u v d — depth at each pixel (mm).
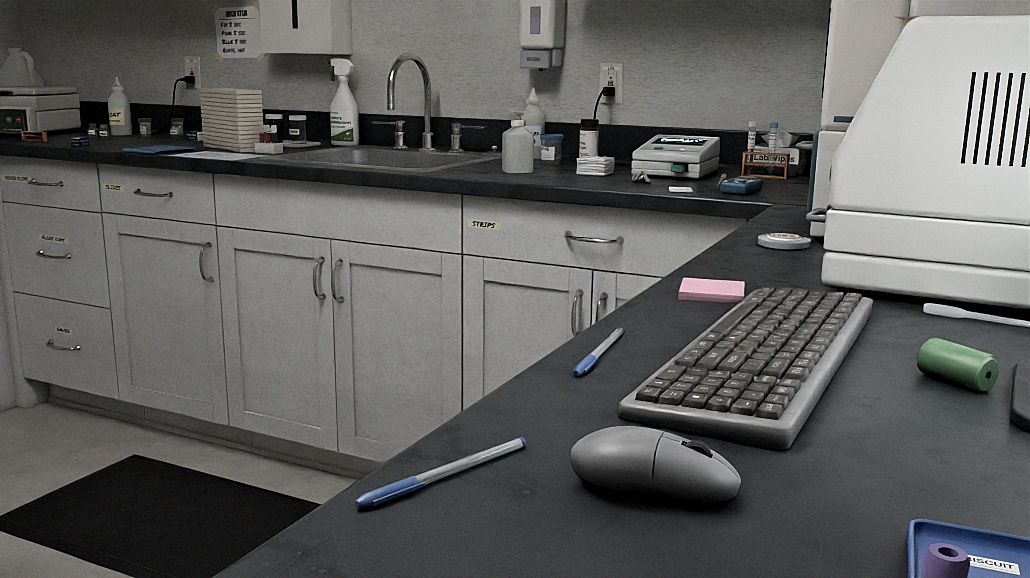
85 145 2824
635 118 2624
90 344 2953
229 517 2420
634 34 2575
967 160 1029
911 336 965
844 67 1389
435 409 2411
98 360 2952
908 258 1080
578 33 2647
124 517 2413
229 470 2720
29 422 3053
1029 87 986
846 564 523
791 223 1638
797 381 748
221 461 2780
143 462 2741
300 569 510
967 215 1041
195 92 3330
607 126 2644
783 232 1550
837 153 1094
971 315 1031
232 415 2735
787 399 711
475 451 667
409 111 2949
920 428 720
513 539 545
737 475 595
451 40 2831
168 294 2761
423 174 2261
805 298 1024
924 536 547
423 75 2753
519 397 775
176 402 2831
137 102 3466
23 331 3091
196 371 2776
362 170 2325
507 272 2222
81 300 2928
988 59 999
